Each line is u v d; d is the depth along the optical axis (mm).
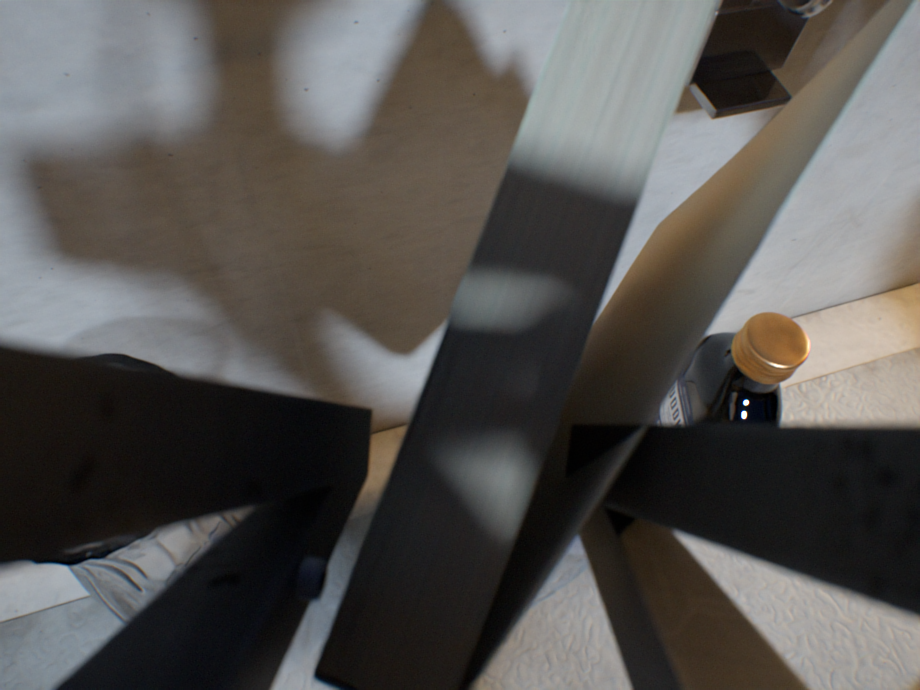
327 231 267
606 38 72
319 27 195
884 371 485
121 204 224
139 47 183
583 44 73
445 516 70
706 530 56
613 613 76
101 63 183
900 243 457
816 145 73
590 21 73
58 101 188
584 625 386
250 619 62
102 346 281
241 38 190
